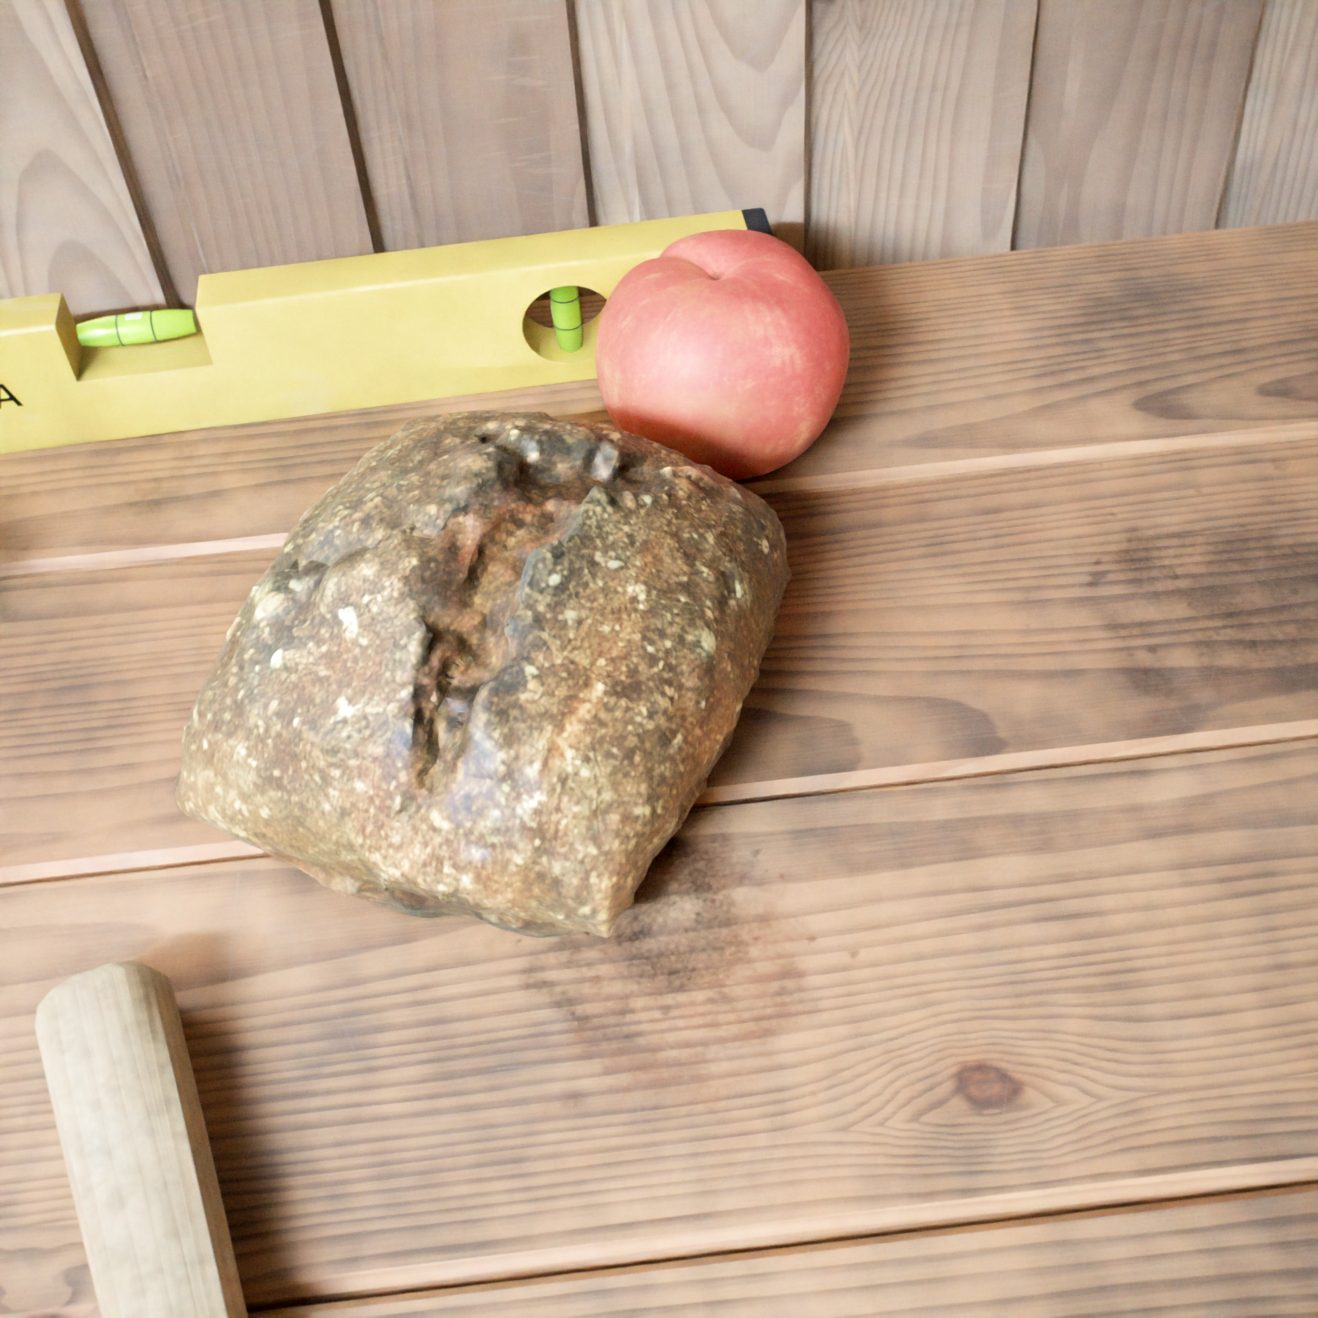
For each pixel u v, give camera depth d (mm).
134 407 582
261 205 618
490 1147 392
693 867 446
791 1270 368
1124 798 454
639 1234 375
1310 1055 397
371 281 562
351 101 599
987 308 618
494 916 411
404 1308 367
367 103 600
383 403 596
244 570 541
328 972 429
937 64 603
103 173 602
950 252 664
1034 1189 377
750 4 579
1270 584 509
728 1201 379
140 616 528
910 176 637
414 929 437
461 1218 380
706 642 421
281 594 424
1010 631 501
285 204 619
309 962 432
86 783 480
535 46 583
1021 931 426
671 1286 367
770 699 488
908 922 430
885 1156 385
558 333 593
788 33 589
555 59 587
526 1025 415
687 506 445
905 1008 412
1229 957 417
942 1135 388
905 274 637
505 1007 419
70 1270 377
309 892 448
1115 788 456
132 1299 348
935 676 490
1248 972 414
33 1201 389
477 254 570
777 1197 379
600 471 447
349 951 433
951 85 610
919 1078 398
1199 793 454
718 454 523
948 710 481
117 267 632
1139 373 585
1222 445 561
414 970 428
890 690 487
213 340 566
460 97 594
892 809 456
